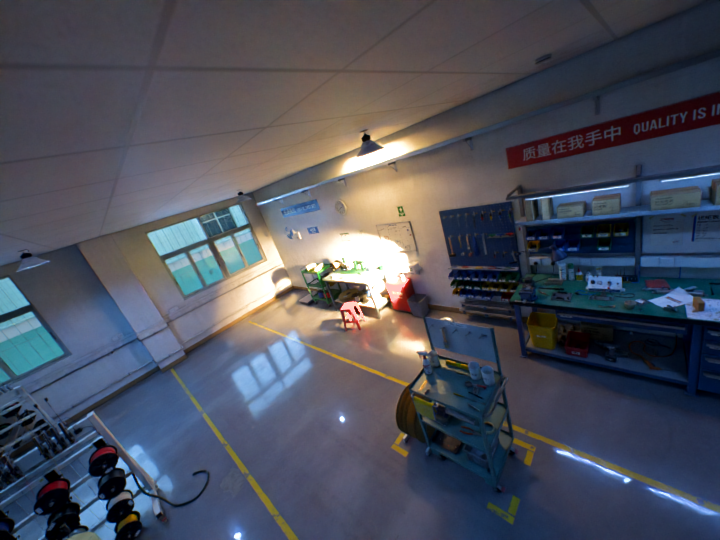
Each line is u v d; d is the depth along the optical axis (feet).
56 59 1.660
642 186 8.513
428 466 8.471
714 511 5.892
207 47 2.023
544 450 7.916
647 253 9.123
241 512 8.912
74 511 8.258
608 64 7.881
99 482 8.773
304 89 3.530
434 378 7.808
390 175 14.392
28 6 1.282
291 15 1.974
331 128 6.822
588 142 8.862
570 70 8.429
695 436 7.163
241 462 10.672
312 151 10.114
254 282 25.185
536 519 6.627
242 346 19.671
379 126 9.340
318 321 19.657
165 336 19.732
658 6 5.362
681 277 8.840
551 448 7.909
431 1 2.412
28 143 2.569
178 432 13.357
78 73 1.846
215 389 15.757
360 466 9.113
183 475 10.940
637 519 6.125
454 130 11.368
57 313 16.735
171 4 1.536
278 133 5.487
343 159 16.033
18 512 11.775
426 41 3.276
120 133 3.020
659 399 8.231
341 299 19.606
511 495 7.197
